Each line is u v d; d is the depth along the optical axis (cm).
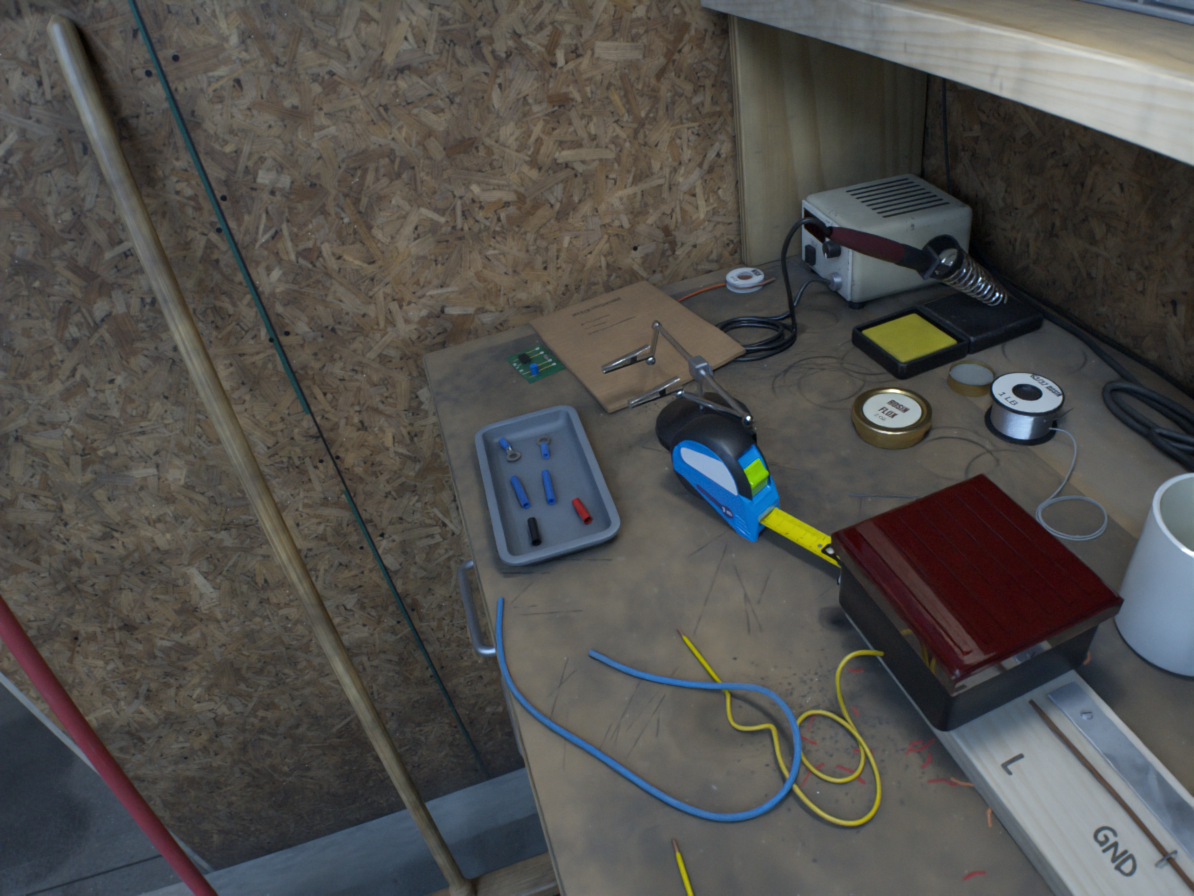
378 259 80.3
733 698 46.7
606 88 77.5
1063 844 35.2
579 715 47.3
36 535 84.8
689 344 76.7
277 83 67.7
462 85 73.1
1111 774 37.4
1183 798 35.7
